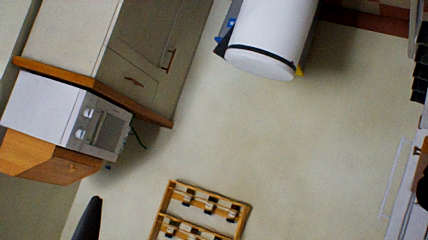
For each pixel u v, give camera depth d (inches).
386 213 109.84
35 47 99.20
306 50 115.76
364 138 114.07
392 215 84.42
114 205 126.77
